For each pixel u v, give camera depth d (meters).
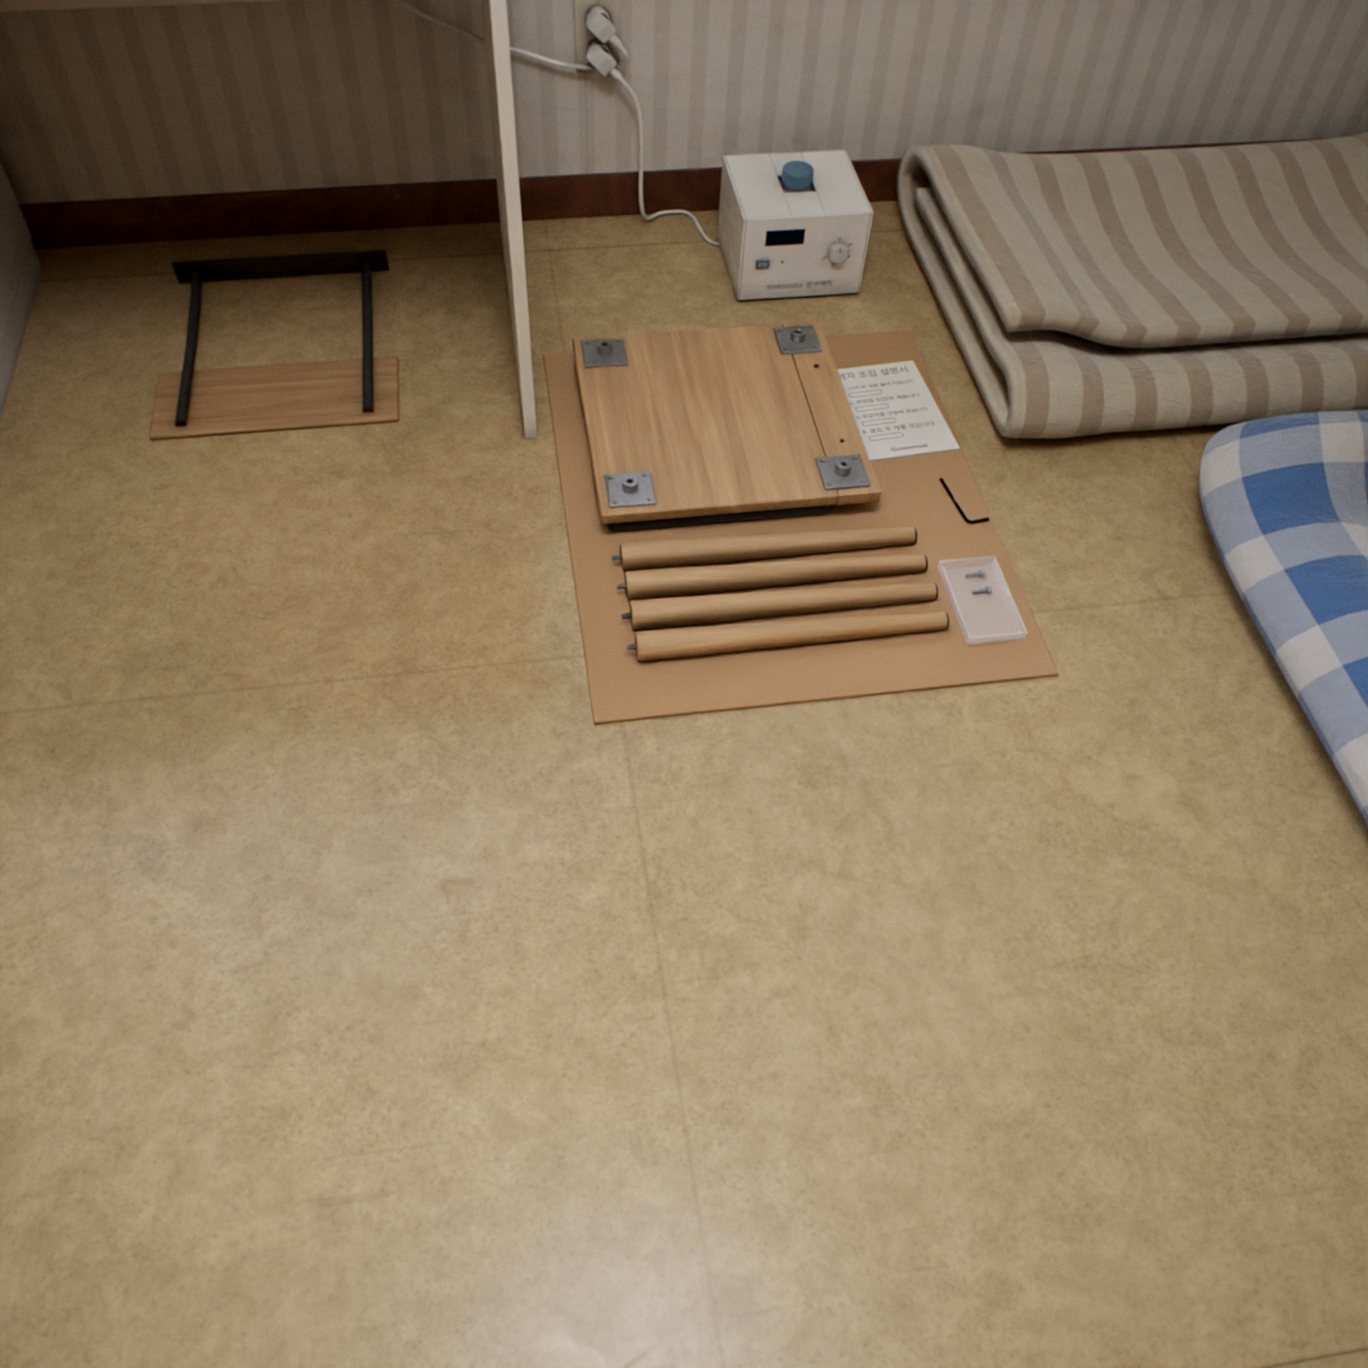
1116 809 1.490
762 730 1.543
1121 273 1.990
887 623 1.616
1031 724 1.563
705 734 1.536
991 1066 1.290
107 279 2.060
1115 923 1.397
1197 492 1.836
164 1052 1.268
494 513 1.757
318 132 2.030
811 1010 1.321
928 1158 1.231
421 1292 1.140
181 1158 1.205
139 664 1.572
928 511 1.782
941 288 2.049
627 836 1.444
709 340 1.928
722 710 1.557
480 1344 1.116
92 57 1.885
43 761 1.478
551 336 2.007
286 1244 1.161
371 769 1.488
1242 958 1.376
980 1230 1.191
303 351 1.962
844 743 1.535
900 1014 1.322
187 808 1.446
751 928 1.377
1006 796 1.496
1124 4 2.068
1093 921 1.397
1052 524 1.784
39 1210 1.171
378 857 1.415
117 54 1.888
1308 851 1.463
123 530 1.712
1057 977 1.354
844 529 1.754
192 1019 1.291
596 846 1.434
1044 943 1.379
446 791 1.472
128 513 1.732
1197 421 1.874
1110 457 1.876
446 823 1.446
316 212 2.132
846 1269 1.165
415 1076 1.263
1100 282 1.949
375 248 2.139
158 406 1.858
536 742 1.520
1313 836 1.476
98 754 1.487
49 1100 1.234
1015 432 1.828
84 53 1.879
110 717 1.520
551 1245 1.169
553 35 1.967
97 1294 1.129
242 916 1.364
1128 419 1.851
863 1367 1.115
